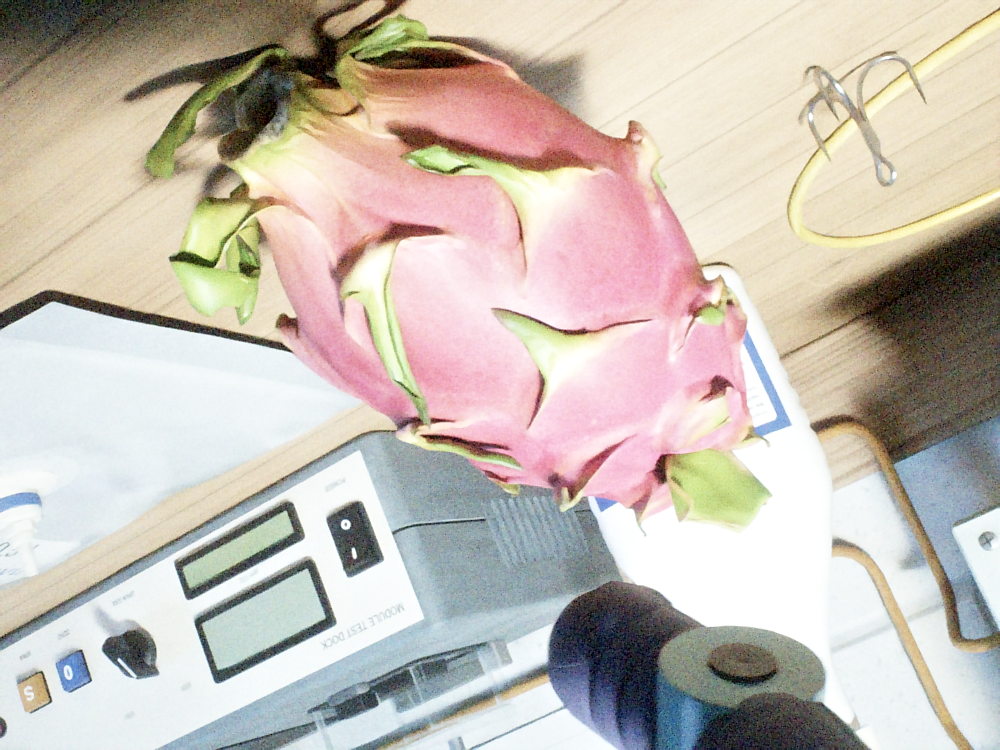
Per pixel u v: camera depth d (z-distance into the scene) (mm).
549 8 285
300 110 246
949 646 678
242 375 399
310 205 254
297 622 538
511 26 286
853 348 690
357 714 579
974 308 665
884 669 692
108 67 244
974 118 465
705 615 483
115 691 580
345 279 250
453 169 250
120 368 354
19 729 604
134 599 578
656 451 278
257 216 259
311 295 261
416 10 266
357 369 270
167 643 569
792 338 679
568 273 255
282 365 407
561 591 598
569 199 254
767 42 343
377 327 253
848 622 701
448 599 520
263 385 413
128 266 321
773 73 363
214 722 556
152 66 249
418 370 261
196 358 374
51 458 405
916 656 677
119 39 238
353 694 575
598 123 349
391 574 521
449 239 248
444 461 566
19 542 407
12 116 247
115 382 358
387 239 249
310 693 543
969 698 673
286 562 543
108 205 290
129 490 455
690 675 130
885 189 502
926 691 675
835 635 704
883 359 683
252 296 274
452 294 251
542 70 310
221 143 260
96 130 262
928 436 672
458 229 250
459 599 526
